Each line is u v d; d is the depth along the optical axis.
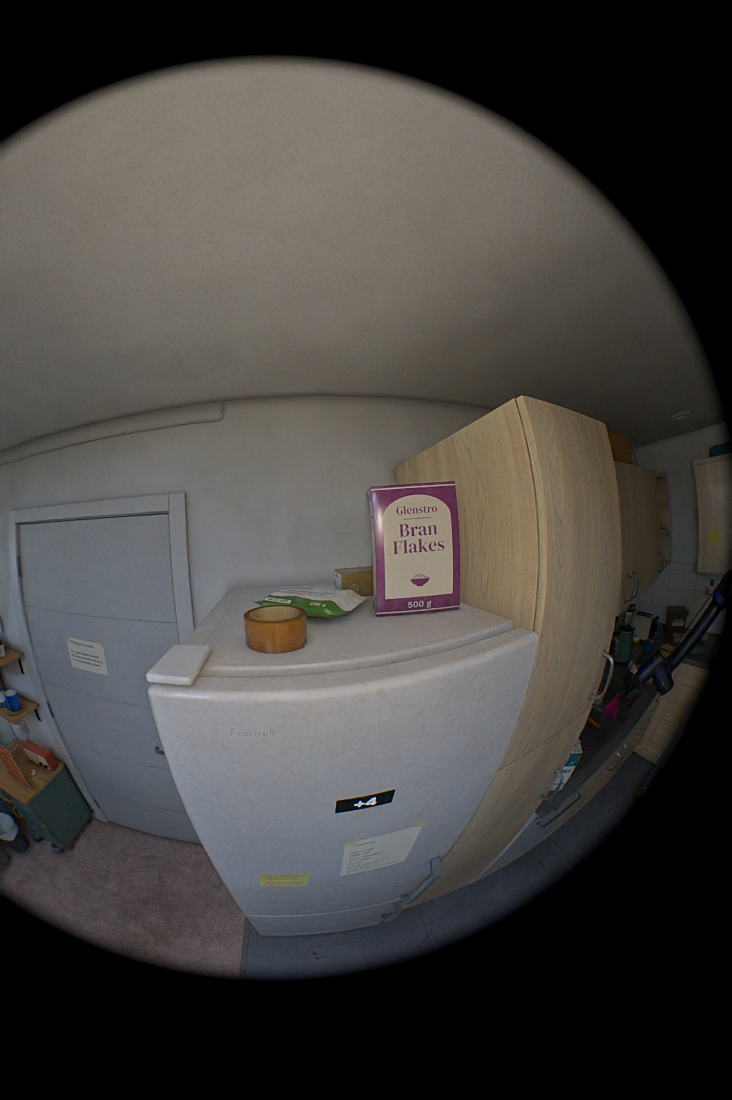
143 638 0.864
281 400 0.899
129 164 0.104
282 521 0.875
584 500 0.282
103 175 0.107
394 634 0.368
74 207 0.139
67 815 0.593
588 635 0.265
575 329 0.289
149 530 0.885
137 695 0.850
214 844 0.227
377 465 0.878
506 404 0.338
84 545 0.888
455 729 0.236
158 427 0.898
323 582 0.861
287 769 0.239
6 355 0.387
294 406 0.896
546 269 0.187
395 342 0.570
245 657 0.340
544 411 0.293
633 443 0.762
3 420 0.670
